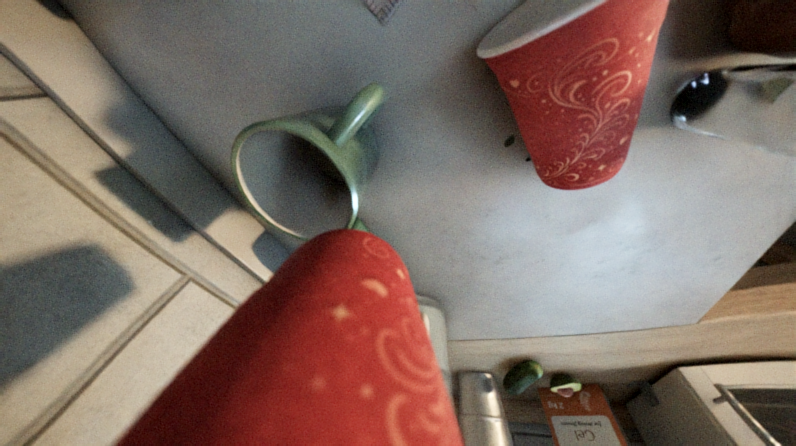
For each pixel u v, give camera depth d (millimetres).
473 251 242
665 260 203
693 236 178
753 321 243
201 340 194
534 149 124
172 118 191
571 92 84
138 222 172
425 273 286
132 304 156
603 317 288
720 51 100
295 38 135
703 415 294
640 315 272
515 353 422
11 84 115
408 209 218
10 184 109
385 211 225
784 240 630
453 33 121
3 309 98
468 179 184
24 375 99
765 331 253
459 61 130
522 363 427
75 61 139
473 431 446
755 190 141
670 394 363
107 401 127
